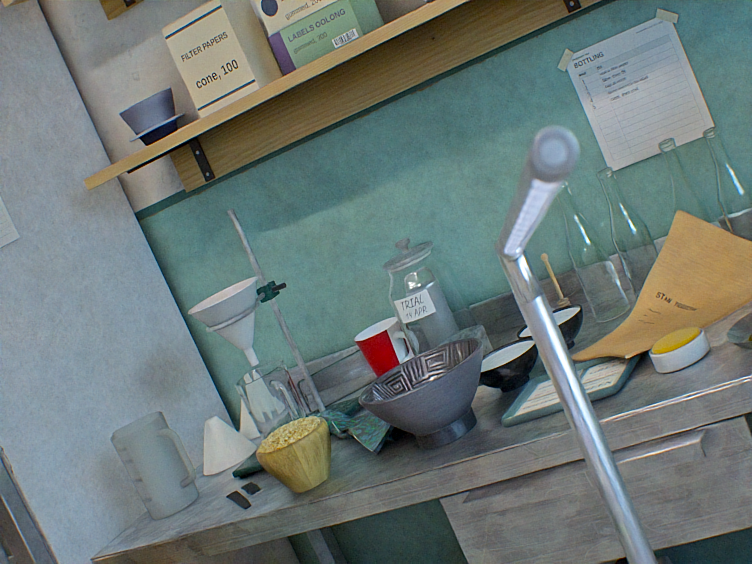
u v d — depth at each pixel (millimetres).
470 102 2346
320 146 2512
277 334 2701
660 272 2062
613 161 2259
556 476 1776
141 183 2732
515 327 2429
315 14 2228
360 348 2446
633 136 2230
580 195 2311
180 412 2683
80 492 2409
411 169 2442
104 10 2613
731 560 2408
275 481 2201
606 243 2318
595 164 2280
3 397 2326
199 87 2399
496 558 1897
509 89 2305
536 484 1786
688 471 1716
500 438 1866
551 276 2329
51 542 2320
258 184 2602
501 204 2384
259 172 2592
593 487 1787
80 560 2361
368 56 2388
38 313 2449
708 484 1709
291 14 2250
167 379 2680
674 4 2127
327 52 2241
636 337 1990
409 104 2400
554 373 1212
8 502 2272
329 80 2439
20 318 2410
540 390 1969
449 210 2435
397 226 2494
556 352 1206
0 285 2392
